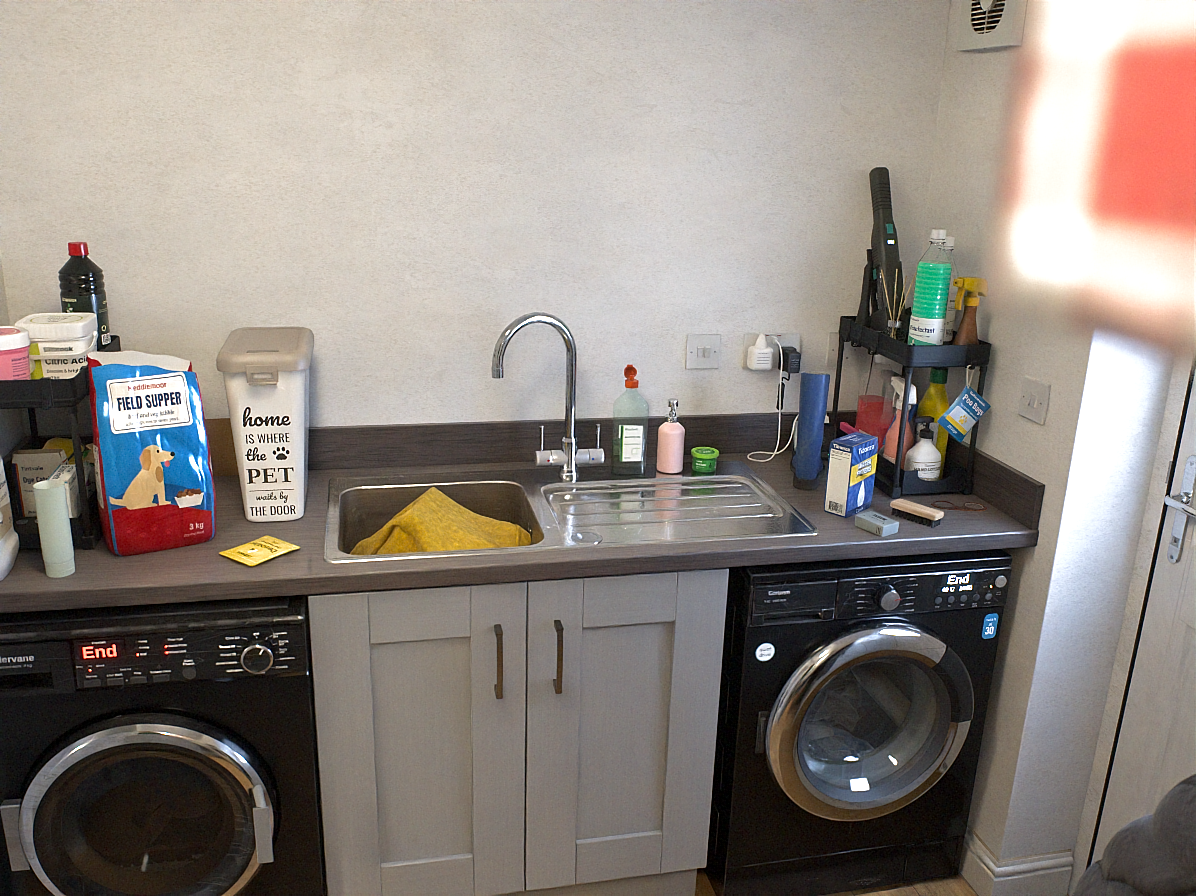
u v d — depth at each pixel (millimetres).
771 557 2037
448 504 2170
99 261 2166
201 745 1828
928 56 2434
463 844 2107
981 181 2319
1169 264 148
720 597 2054
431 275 2330
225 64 2108
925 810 2355
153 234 2174
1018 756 2262
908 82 2442
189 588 1794
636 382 2367
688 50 2307
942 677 2197
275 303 2272
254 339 2085
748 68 2349
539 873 2157
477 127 2257
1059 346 2079
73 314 2007
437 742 2022
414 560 1916
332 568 1869
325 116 2181
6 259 2124
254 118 2151
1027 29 177
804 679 2120
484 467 2444
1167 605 2085
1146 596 2140
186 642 1802
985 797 2391
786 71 2370
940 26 2419
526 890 2163
